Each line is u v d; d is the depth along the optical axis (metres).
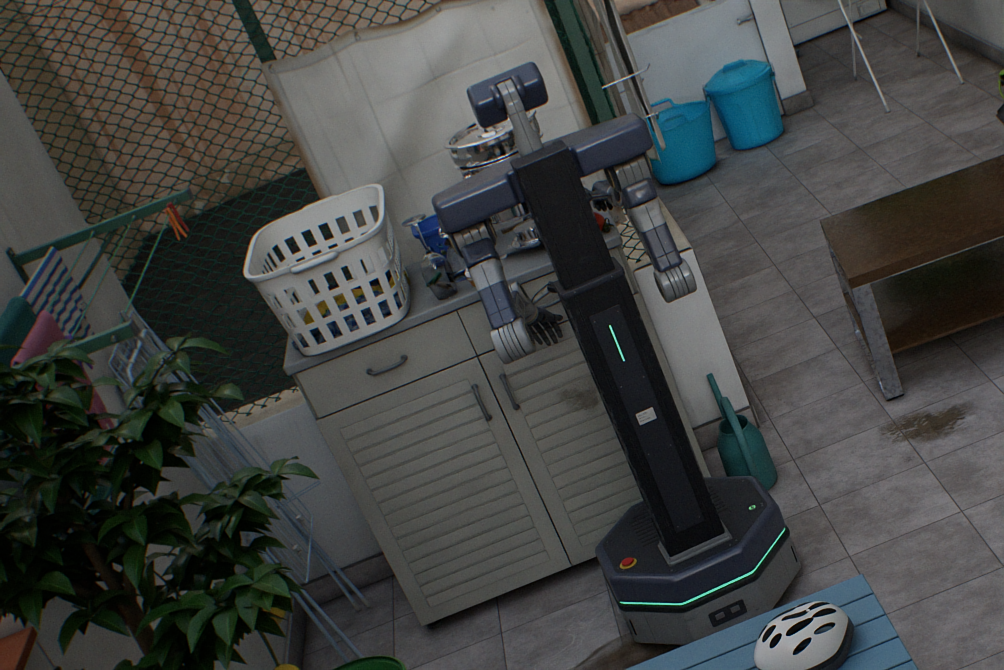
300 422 4.897
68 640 2.619
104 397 4.067
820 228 6.621
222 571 2.926
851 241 5.121
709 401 5.140
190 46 8.584
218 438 4.866
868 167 7.082
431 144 4.684
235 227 8.340
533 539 4.678
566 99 4.688
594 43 5.077
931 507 4.441
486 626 4.687
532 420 4.513
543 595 4.734
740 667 3.240
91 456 2.589
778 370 5.553
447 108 4.641
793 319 5.895
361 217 4.702
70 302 3.741
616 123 3.776
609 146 3.742
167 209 3.695
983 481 4.468
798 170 7.368
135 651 3.592
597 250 3.752
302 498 5.002
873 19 9.304
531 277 4.323
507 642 4.568
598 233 3.736
